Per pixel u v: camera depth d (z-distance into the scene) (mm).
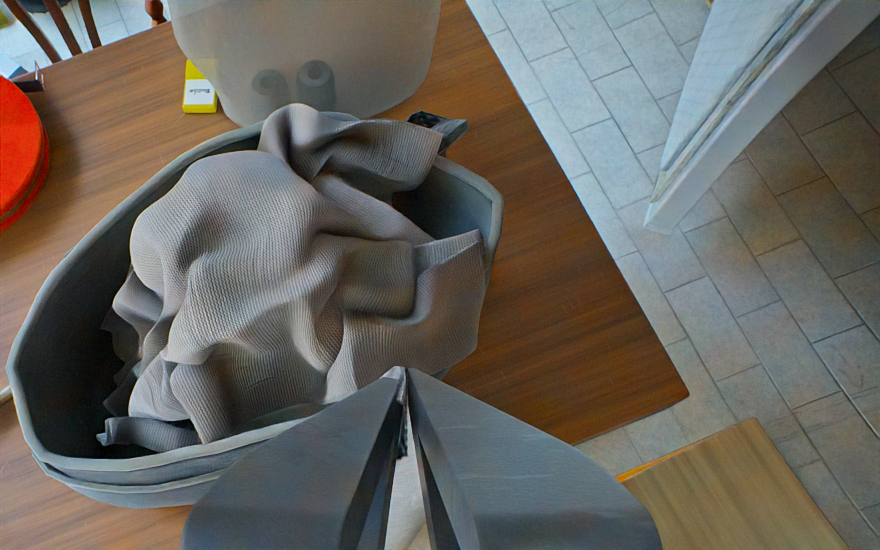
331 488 82
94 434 457
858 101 1329
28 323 383
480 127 512
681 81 1370
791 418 1185
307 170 399
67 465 364
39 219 515
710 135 958
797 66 816
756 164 1313
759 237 1275
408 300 349
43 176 516
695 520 524
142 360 389
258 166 342
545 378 459
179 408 361
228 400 363
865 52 1352
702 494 529
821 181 1295
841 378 1198
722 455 536
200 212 334
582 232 485
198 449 354
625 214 1304
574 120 1363
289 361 374
